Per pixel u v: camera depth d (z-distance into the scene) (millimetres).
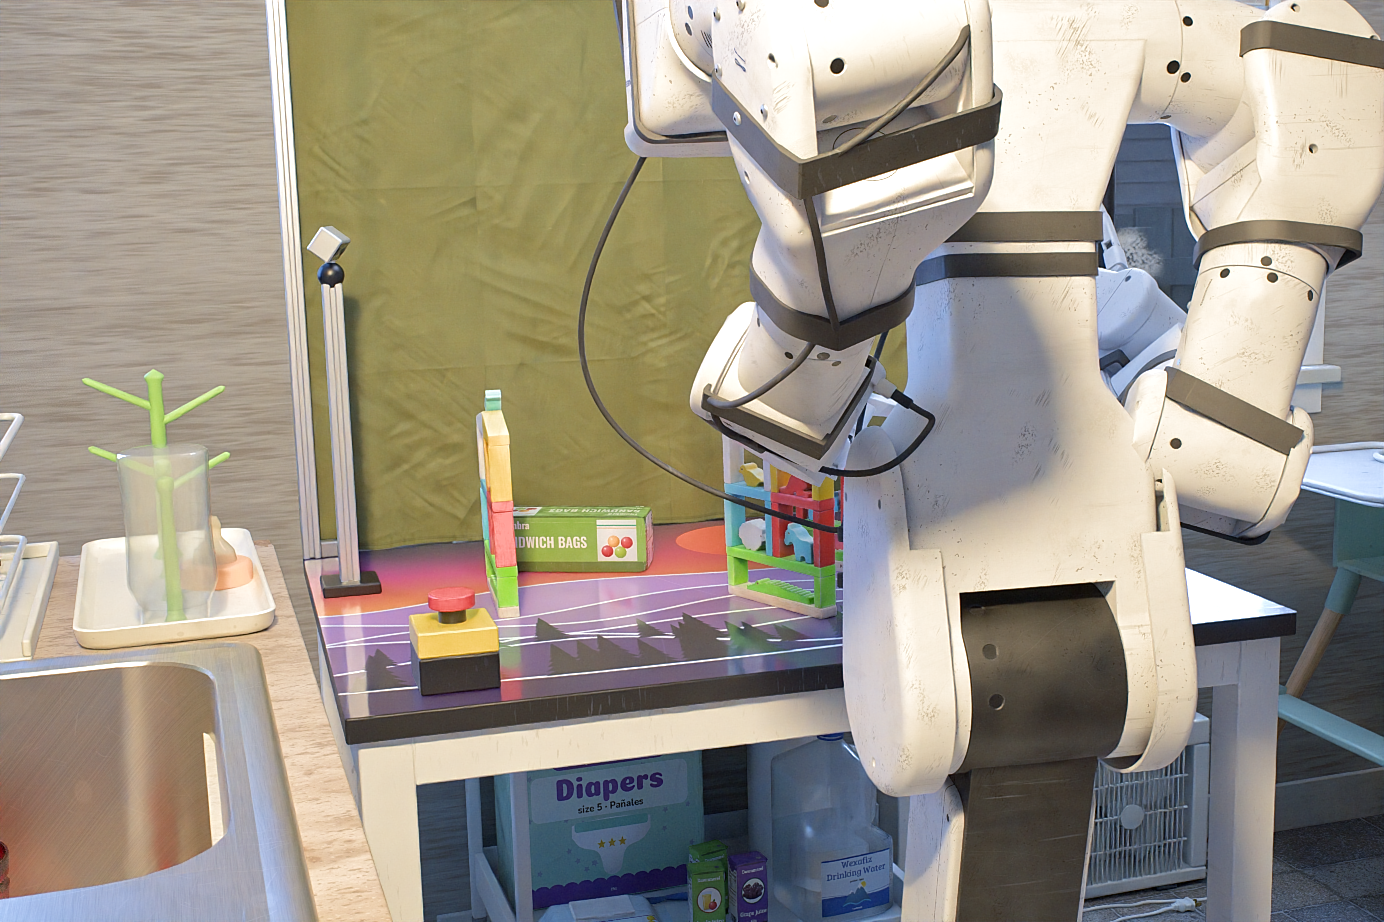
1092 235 1159
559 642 1549
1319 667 3039
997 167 1145
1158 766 1205
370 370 1924
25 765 1072
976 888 1220
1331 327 2931
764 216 884
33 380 2296
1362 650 3062
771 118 832
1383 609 3062
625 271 2002
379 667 1485
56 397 2308
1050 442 1162
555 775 2422
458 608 1409
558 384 1999
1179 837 2860
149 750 1091
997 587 1159
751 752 2579
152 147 2295
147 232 2311
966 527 1152
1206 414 1165
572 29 1932
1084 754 1191
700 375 1059
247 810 824
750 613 1633
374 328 1921
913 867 1297
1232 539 1239
